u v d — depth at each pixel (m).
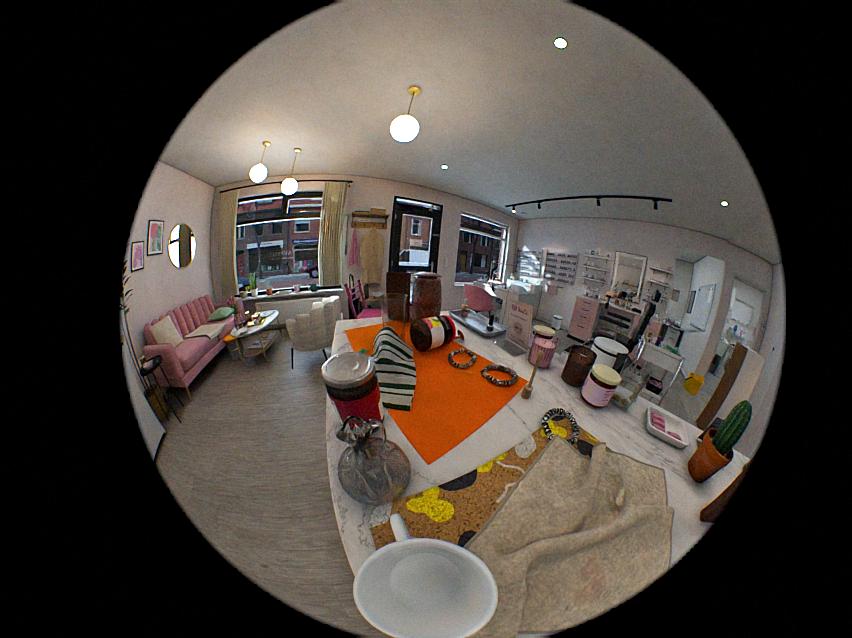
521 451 0.193
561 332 3.323
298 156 1.108
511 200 2.947
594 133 0.691
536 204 2.852
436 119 0.993
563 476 0.141
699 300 1.351
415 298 0.555
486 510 0.115
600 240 2.528
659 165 0.533
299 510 0.312
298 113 0.491
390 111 0.833
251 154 0.616
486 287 3.297
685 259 1.856
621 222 2.065
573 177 1.532
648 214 1.417
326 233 2.002
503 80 0.481
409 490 0.135
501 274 4.577
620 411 0.238
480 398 0.308
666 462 0.087
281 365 1.336
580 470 0.143
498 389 0.336
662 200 0.915
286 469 0.486
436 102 0.770
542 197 2.457
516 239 4.367
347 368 0.184
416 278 0.548
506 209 3.559
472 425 0.245
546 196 2.370
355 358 0.206
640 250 1.876
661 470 0.080
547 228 3.533
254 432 0.567
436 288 0.553
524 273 4.328
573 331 2.907
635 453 0.137
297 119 0.553
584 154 1.025
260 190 1.226
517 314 0.511
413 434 0.217
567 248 3.203
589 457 0.160
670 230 1.282
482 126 1.054
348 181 1.879
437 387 0.329
